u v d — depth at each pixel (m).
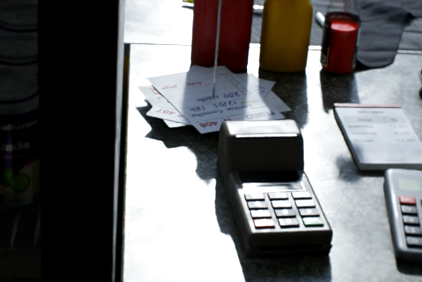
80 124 0.754
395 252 0.977
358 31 1.305
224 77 1.265
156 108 1.185
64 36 0.721
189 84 1.243
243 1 1.271
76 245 0.804
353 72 1.339
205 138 1.162
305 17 1.289
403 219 1.006
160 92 1.219
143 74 1.297
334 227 1.019
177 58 1.345
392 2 1.561
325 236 0.962
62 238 0.801
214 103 1.203
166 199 1.046
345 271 0.955
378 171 1.120
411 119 1.233
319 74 1.328
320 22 1.465
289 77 1.314
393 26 1.477
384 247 0.993
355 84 1.308
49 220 0.792
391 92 1.294
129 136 1.156
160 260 0.954
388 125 1.196
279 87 1.287
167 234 0.992
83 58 0.730
